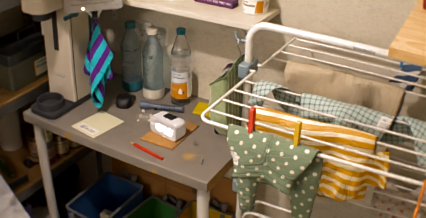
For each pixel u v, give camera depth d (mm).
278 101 1302
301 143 1210
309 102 1306
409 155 1744
